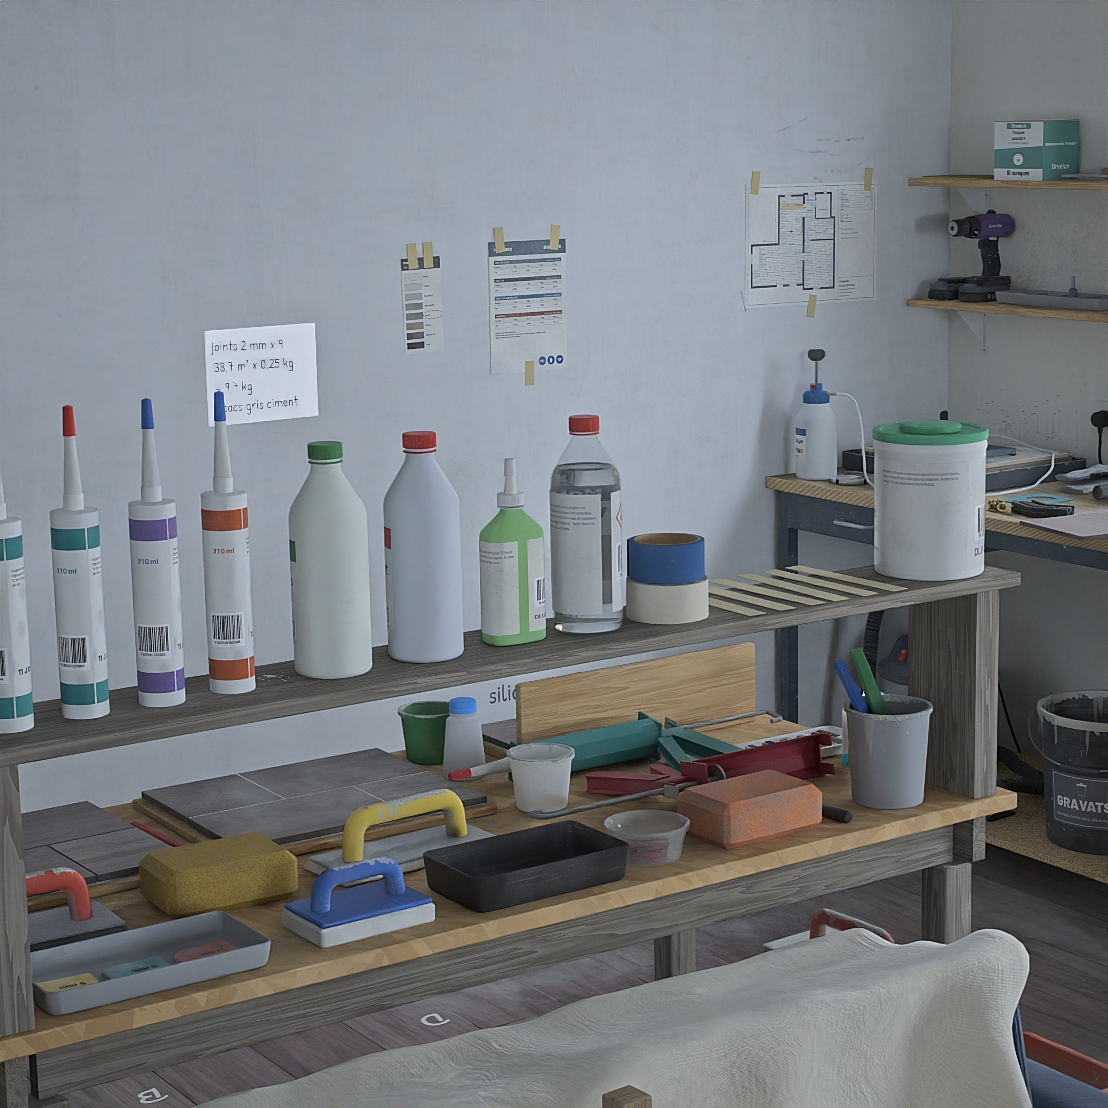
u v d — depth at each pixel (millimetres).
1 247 4621
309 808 3049
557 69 5287
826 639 5991
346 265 5058
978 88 5878
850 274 5858
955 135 5965
